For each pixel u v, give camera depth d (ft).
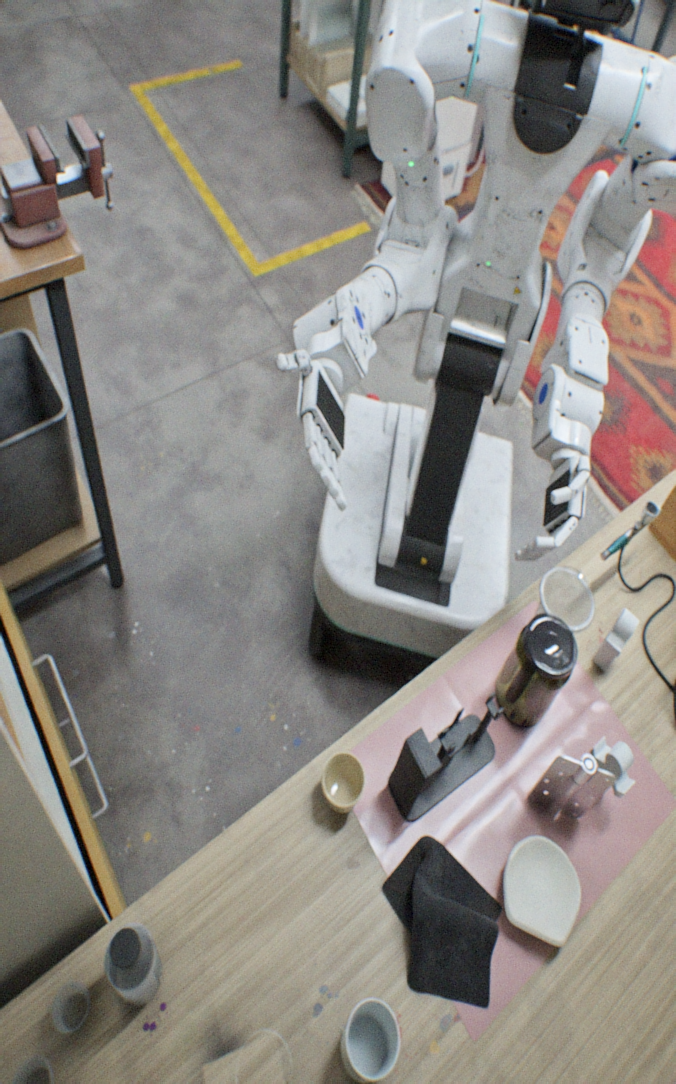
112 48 10.780
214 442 7.481
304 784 3.334
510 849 3.342
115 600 6.425
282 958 2.969
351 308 3.197
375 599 5.425
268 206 9.560
